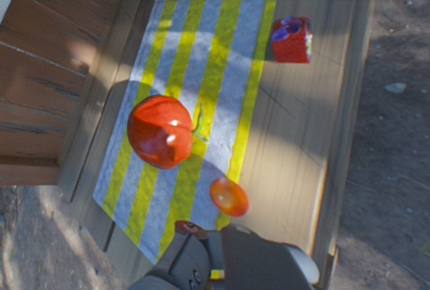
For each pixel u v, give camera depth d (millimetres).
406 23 662
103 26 503
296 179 190
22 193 1871
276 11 251
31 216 1661
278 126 212
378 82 660
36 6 402
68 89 461
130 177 306
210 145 246
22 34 391
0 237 1867
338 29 206
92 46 489
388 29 684
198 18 321
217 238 95
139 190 289
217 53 280
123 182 312
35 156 429
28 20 395
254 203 204
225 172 227
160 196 266
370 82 671
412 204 547
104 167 347
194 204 237
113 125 371
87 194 357
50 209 1533
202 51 296
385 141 611
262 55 241
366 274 557
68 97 463
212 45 289
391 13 692
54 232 1422
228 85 256
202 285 75
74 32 457
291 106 210
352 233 595
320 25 217
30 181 396
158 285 60
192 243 87
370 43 701
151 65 353
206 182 236
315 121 195
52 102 441
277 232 187
